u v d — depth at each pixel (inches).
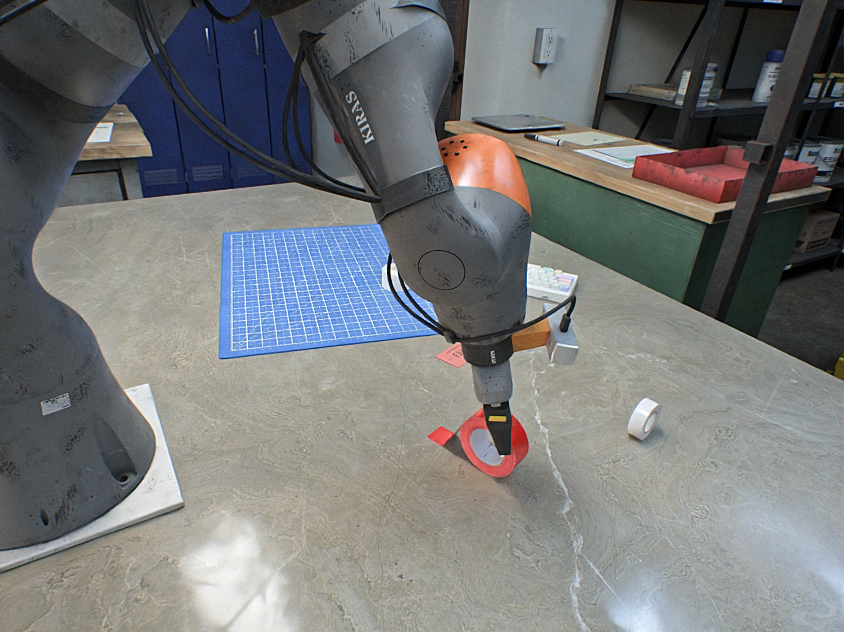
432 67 18.01
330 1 16.86
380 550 24.11
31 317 20.74
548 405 33.61
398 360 37.22
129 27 17.71
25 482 22.59
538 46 82.58
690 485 28.31
